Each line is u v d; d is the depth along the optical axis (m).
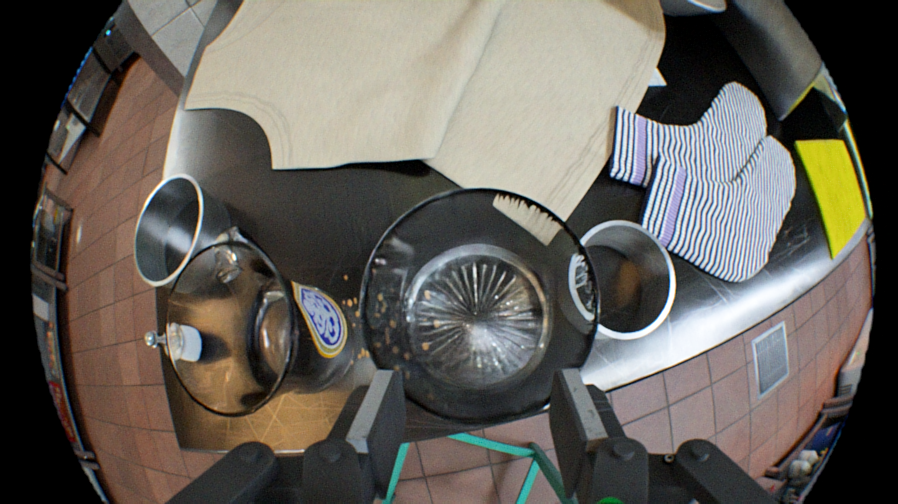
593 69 0.257
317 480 0.062
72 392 1.089
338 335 0.184
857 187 0.225
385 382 0.104
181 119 0.275
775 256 0.220
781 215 0.219
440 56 0.251
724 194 0.217
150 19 0.305
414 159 0.247
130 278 1.227
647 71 0.258
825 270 0.212
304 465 0.066
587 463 0.072
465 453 1.044
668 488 0.058
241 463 0.063
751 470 0.924
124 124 1.478
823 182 0.229
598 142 0.243
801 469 0.649
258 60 0.280
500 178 0.239
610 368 0.211
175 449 1.049
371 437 0.079
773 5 0.140
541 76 0.256
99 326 1.181
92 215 1.343
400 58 0.265
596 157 0.240
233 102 0.269
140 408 1.088
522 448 0.920
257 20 0.299
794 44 0.151
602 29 0.269
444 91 0.238
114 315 1.190
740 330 0.210
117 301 1.207
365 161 0.243
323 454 0.068
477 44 0.247
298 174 0.249
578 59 0.259
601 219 0.233
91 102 1.320
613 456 0.066
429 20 0.276
